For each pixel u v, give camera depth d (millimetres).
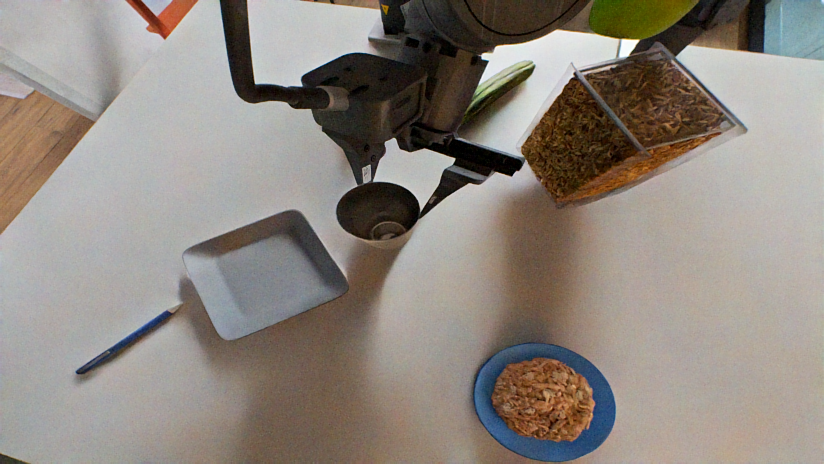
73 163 395
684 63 402
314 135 391
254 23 465
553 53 418
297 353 305
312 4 473
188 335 316
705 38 1331
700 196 340
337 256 336
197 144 395
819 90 378
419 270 327
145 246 351
